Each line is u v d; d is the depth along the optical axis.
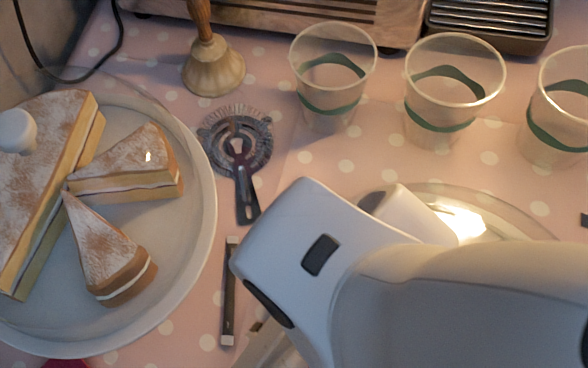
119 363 0.575
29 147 0.441
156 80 0.750
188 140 0.567
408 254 0.252
